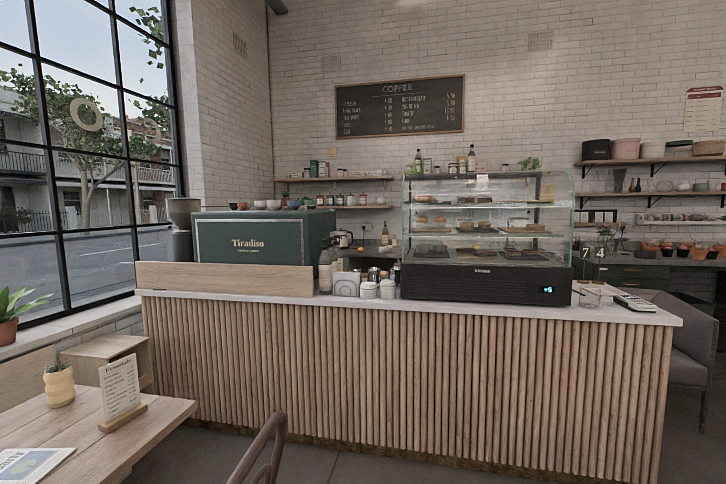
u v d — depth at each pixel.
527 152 3.414
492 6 3.321
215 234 1.797
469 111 3.485
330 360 1.706
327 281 1.720
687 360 1.912
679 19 3.014
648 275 2.757
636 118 3.177
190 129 2.762
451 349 1.569
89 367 1.666
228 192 3.143
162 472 1.676
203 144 2.795
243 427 1.936
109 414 0.965
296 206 1.874
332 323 1.696
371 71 3.647
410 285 1.600
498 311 1.477
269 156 3.926
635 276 2.778
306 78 3.811
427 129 3.585
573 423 1.495
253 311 1.788
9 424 0.990
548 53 3.267
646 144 3.036
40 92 1.795
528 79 3.333
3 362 1.488
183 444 1.870
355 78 3.693
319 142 3.870
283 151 3.978
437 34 3.460
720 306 2.999
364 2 3.576
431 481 1.603
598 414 1.459
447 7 3.409
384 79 3.631
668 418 2.044
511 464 1.569
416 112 3.588
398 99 3.611
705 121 3.062
